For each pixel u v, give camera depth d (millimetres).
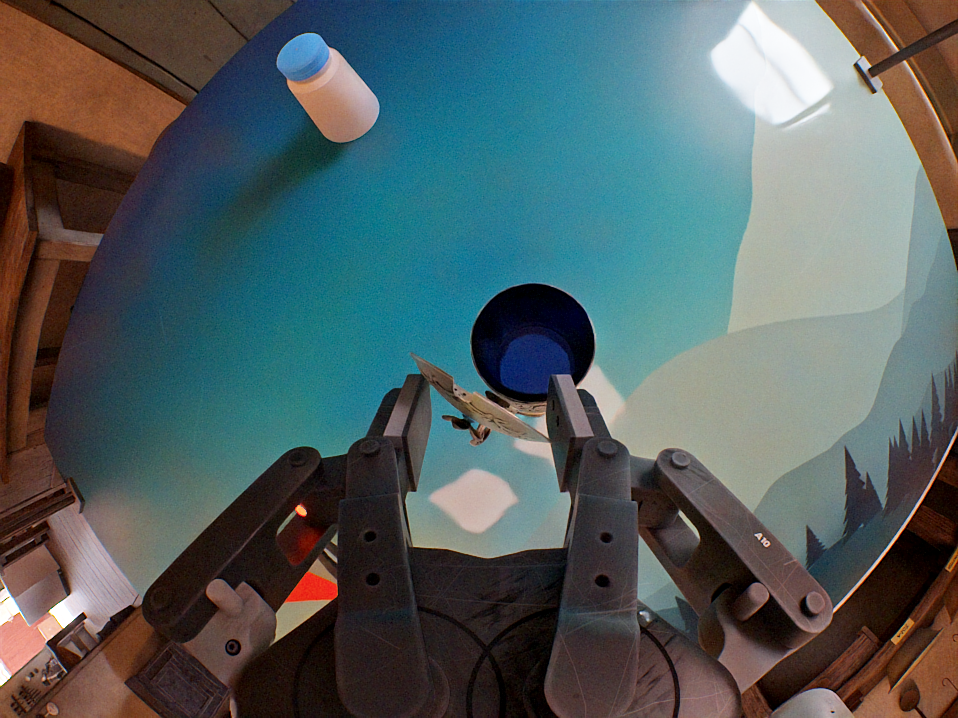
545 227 283
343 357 303
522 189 279
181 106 682
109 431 333
